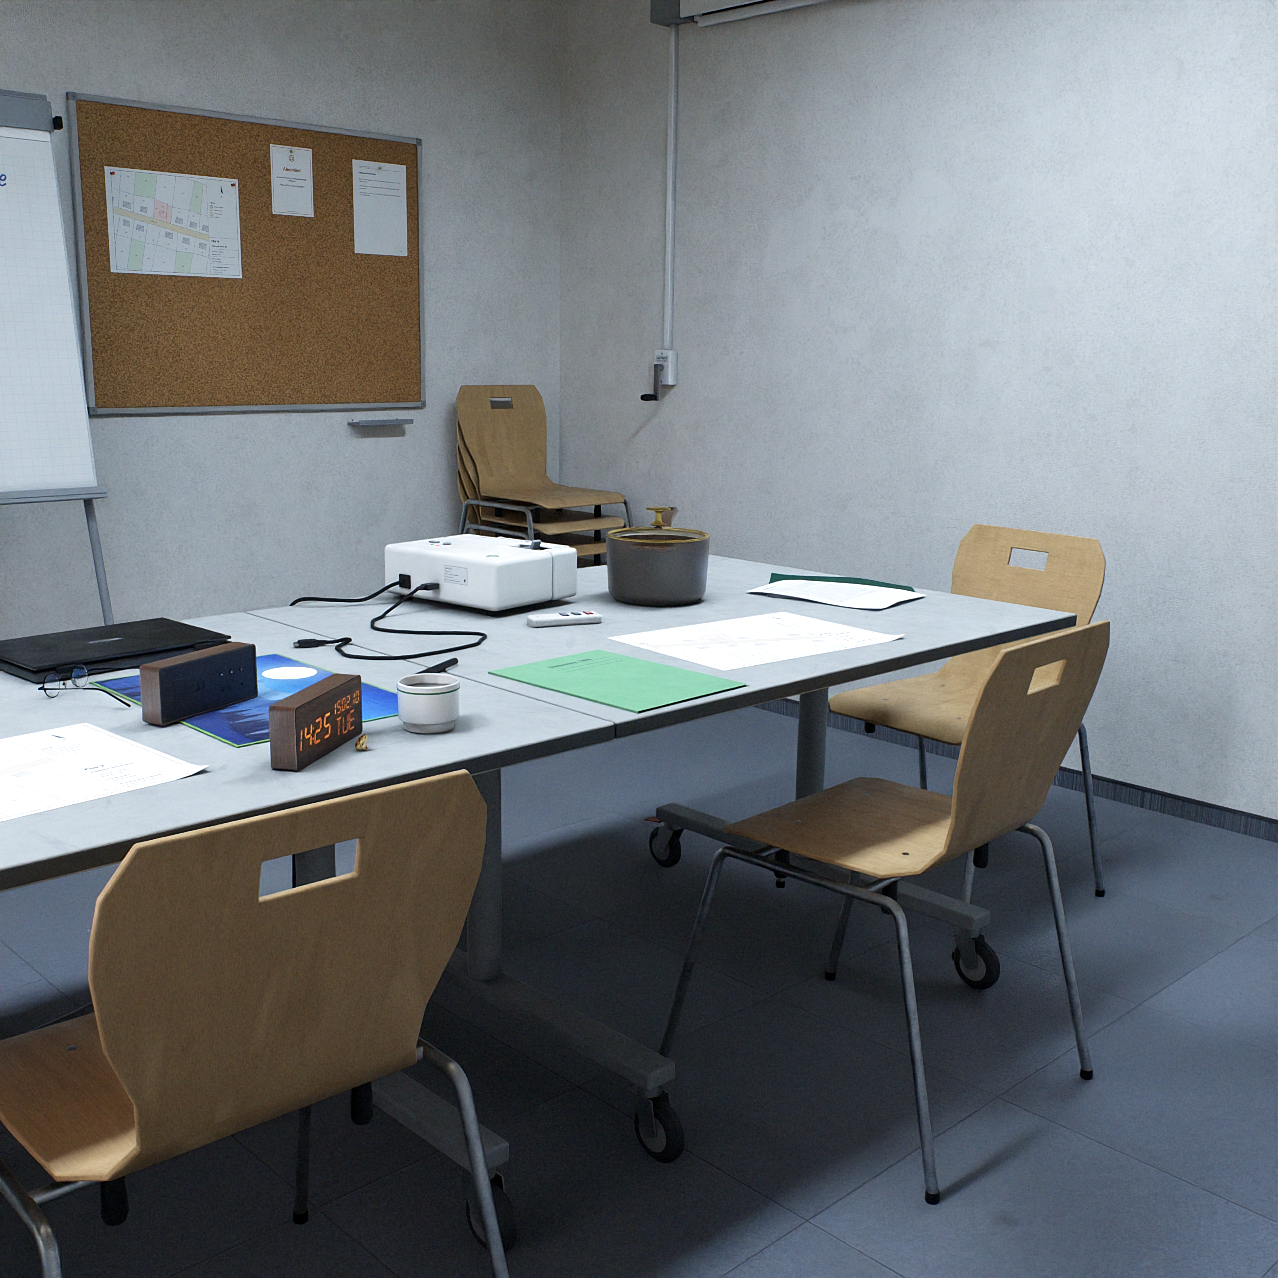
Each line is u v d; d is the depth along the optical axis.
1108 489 3.793
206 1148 2.156
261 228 4.395
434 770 1.640
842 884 2.111
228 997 1.273
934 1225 1.996
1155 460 3.687
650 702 1.930
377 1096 2.039
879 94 4.152
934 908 2.752
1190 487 3.628
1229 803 3.665
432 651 2.213
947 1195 2.067
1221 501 3.574
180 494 4.370
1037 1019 2.616
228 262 4.336
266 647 2.249
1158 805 3.804
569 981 2.740
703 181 4.698
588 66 5.021
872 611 2.641
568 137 5.145
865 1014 2.625
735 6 4.430
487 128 4.946
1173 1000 2.702
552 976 2.761
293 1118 2.243
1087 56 3.674
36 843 1.367
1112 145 3.657
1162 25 3.522
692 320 4.819
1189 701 3.707
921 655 2.308
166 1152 1.318
